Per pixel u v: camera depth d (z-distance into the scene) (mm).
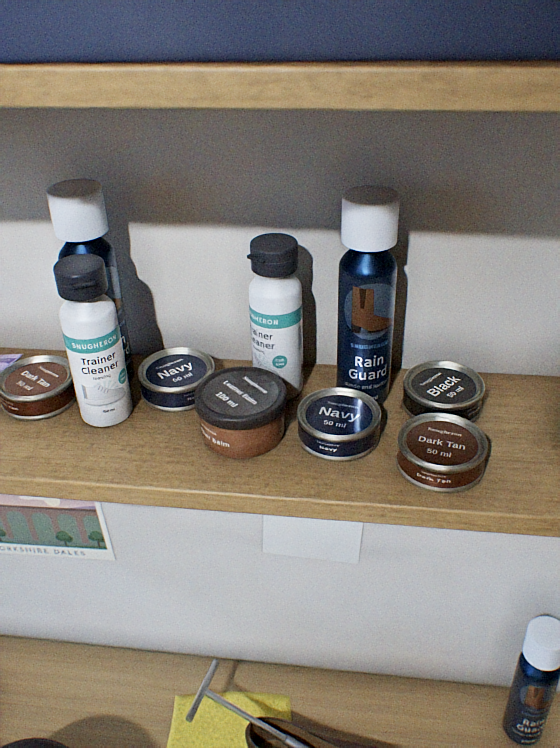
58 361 734
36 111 655
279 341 670
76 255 629
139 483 620
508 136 614
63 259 624
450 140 622
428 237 672
